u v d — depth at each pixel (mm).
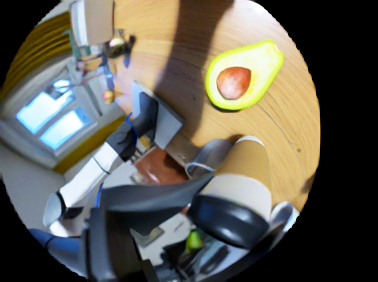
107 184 1426
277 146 64
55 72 508
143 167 1263
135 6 72
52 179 870
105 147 201
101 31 131
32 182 380
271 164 79
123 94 381
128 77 269
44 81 442
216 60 67
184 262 59
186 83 146
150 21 93
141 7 71
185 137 241
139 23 106
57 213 73
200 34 72
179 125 206
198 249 87
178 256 101
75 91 929
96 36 134
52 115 806
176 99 187
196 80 129
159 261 588
